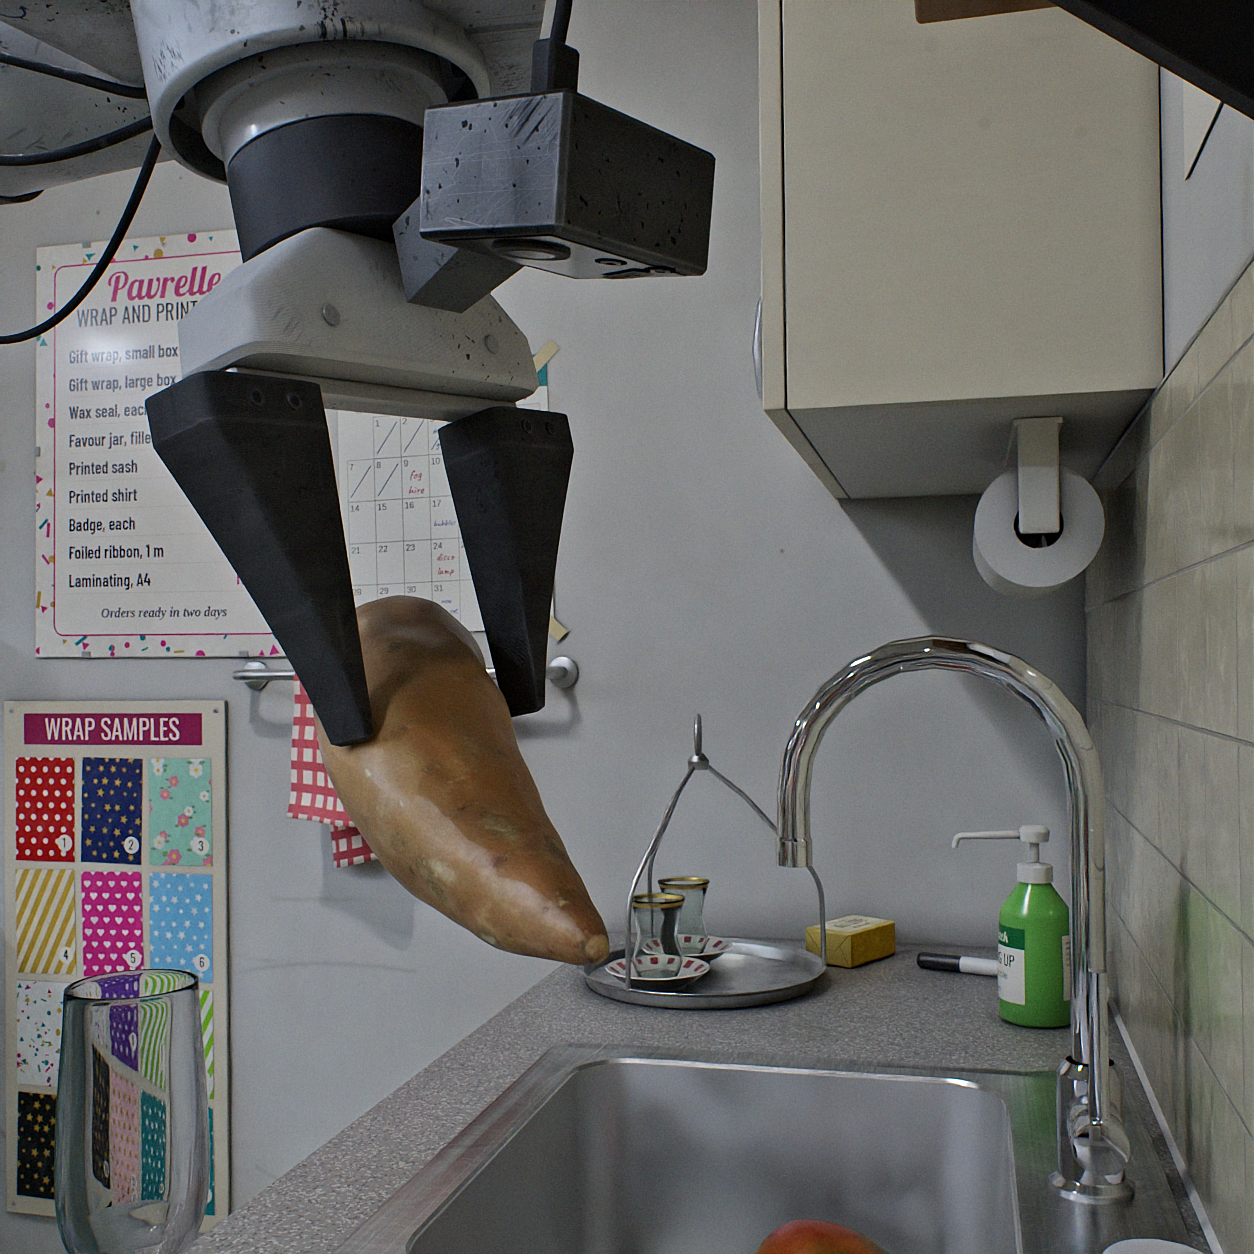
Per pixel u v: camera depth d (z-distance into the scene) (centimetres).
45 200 191.9
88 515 189.1
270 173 36.0
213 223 185.1
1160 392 94.1
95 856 187.8
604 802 170.4
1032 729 157.5
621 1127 113.7
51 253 191.0
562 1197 105.9
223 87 36.1
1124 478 115.8
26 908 190.5
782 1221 110.1
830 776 163.3
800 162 104.6
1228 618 70.9
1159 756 97.1
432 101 38.9
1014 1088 105.2
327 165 35.7
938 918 160.0
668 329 168.9
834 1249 93.3
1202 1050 80.8
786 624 164.8
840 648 163.2
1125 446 114.8
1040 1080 107.2
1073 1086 84.0
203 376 31.9
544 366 172.8
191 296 185.4
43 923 189.8
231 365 33.7
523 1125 98.8
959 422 111.0
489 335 40.0
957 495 159.9
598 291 171.2
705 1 168.1
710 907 166.9
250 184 36.4
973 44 101.4
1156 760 98.6
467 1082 109.0
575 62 32.9
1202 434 77.9
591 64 171.7
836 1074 110.1
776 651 165.1
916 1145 108.0
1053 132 99.9
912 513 161.2
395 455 177.9
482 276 36.4
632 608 169.7
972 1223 105.5
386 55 36.2
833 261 103.9
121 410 188.0
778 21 105.3
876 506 162.2
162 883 185.1
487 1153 92.5
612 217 31.9
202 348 33.9
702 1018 127.9
